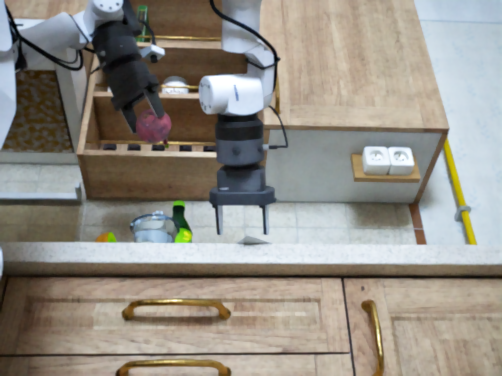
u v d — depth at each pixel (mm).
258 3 1102
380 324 1115
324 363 1065
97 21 1361
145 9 2208
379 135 1766
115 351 1051
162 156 1798
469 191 2076
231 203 1204
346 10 2030
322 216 1963
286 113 1745
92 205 1925
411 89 1846
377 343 1047
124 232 1877
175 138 2072
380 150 1776
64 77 1732
